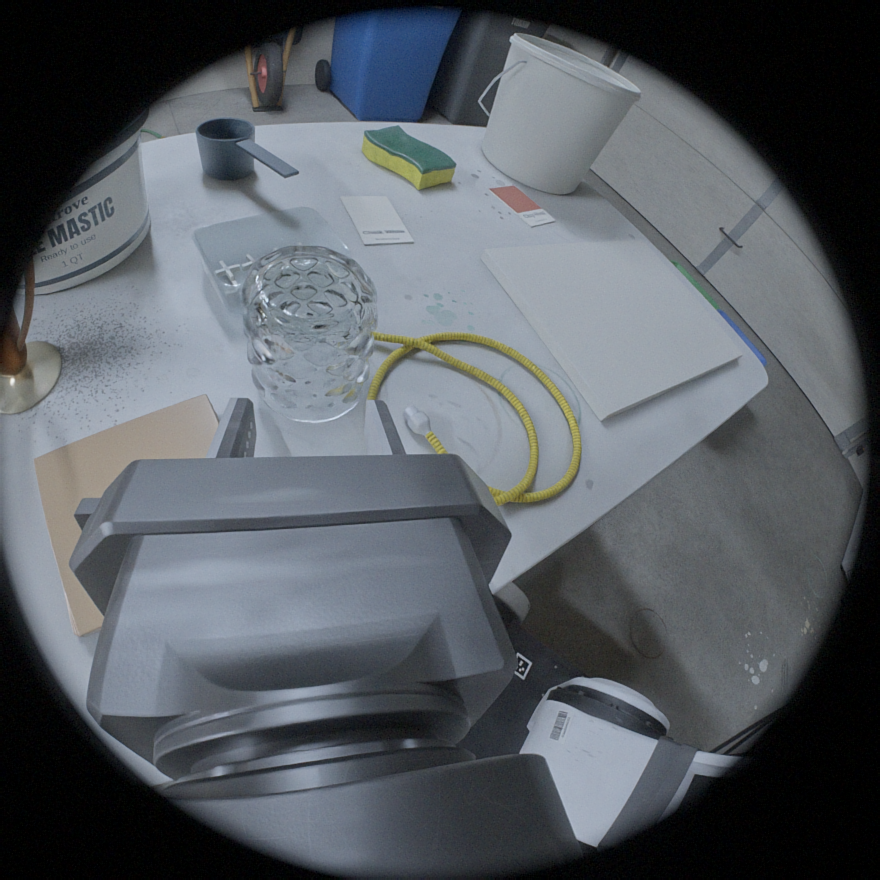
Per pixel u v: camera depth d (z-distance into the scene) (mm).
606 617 1044
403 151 434
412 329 333
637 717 326
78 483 188
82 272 257
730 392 428
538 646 792
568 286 407
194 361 264
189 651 62
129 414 234
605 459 323
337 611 74
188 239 316
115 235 261
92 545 78
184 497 86
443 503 100
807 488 1595
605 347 374
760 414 1736
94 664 56
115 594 67
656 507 1275
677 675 1014
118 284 276
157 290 283
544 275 404
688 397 397
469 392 317
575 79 388
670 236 2330
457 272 386
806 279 1755
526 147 481
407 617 76
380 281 350
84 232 234
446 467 112
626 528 1202
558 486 287
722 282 2176
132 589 68
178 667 59
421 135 525
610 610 1057
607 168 2482
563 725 333
